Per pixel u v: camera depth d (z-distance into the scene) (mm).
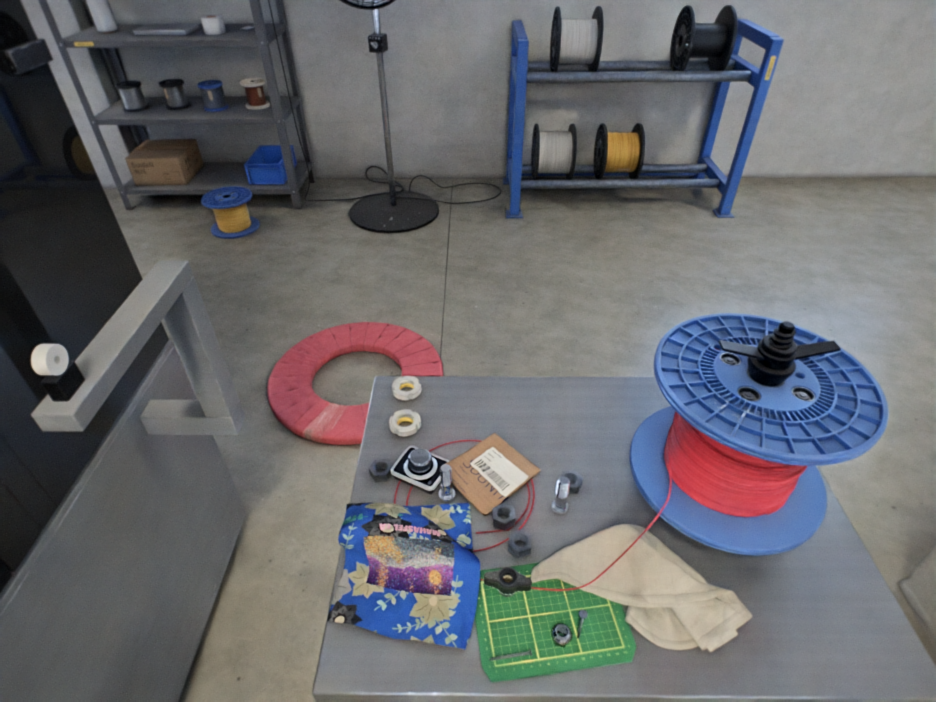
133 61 3118
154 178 3163
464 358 2198
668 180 3116
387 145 2923
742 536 689
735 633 661
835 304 2454
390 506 770
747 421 615
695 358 688
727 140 3355
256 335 2321
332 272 2691
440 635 656
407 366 2108
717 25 2716
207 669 1335
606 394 979
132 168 3125
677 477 745
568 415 942
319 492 1720
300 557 1555
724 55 2734
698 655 649
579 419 934
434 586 698
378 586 714
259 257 2805
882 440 1860
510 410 952
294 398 1979
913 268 2673
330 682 630
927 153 3390
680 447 722
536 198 3297
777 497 688
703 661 644
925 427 1902
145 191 3160
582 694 619
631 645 655
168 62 3119
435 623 668
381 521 735
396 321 2386
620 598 695
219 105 2993
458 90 3194
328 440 1846
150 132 3364
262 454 1837
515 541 763
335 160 3459
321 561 1545
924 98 3193
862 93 3180
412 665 643
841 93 3181
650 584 691
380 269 2708
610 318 2390
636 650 654
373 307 2466
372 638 667
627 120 3288
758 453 581
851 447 579
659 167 3279
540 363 2171
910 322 2350
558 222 3064
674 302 2476
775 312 2412
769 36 2591
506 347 2247
